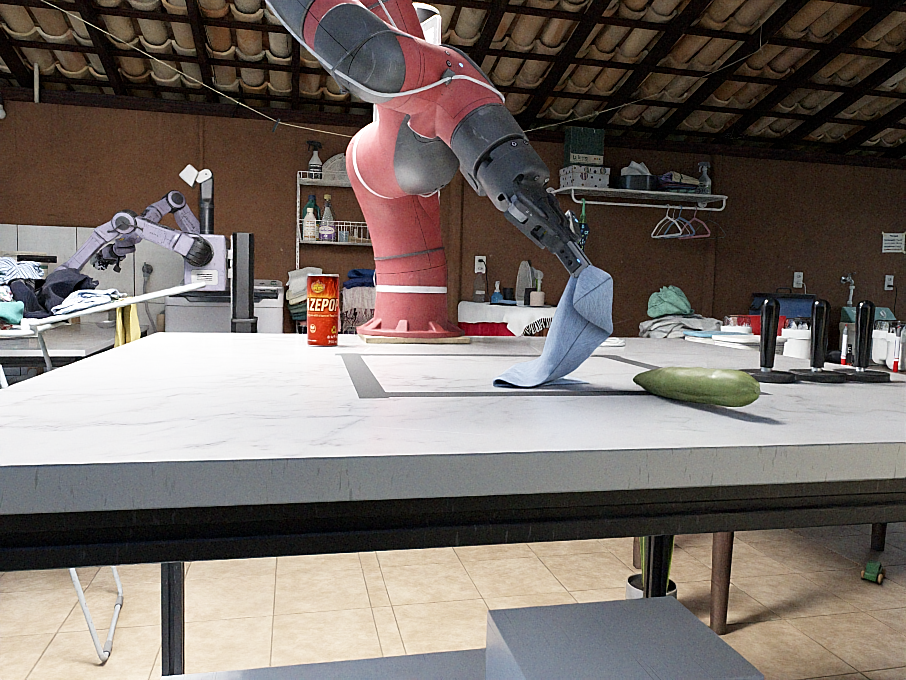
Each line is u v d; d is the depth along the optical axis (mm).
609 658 1046
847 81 4572
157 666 1794
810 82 4594
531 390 729
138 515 421
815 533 2921
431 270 1276
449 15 3803
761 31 3935
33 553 410
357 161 1180
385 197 1226
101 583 2268
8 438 457
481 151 792
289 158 4405
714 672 1015
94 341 2642
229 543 434
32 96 4104
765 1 3779
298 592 2240
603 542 2753
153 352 992
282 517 439
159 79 4241
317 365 893
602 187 4653
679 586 2364
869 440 524
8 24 3738
